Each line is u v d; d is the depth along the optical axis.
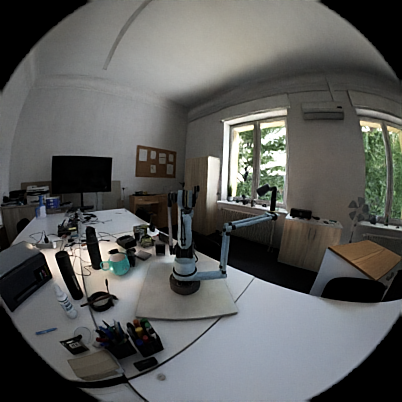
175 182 3.956
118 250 0.887
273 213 0.629
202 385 0.135
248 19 0.714
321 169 1.766
